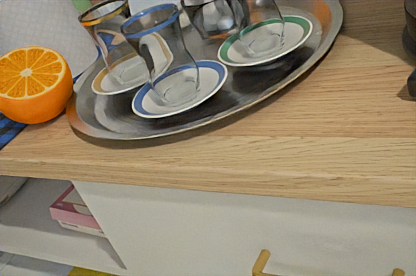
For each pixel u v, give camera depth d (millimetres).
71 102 642
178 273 636
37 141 631
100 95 673
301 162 428
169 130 505
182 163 486
